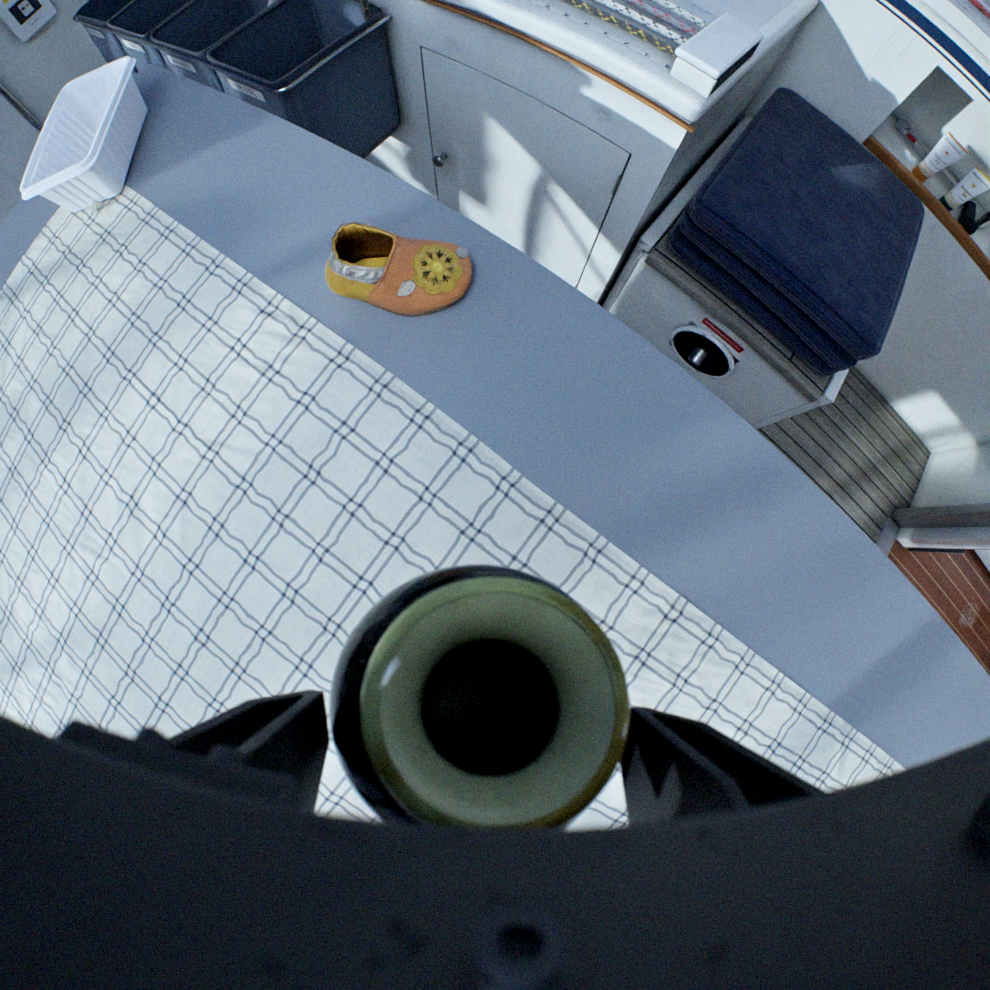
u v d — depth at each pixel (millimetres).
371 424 365
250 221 376
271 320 368
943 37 389
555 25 429
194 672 340
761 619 369
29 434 346
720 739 74
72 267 363
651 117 487
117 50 589
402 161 934
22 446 345
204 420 358
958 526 991
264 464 358
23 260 360
